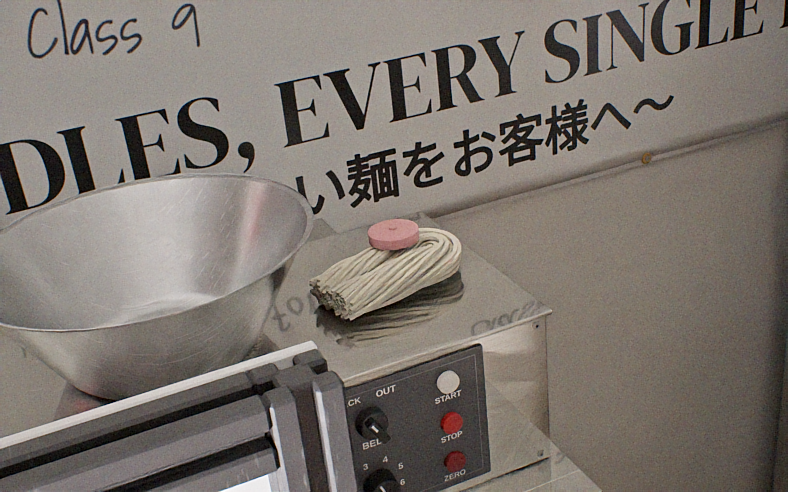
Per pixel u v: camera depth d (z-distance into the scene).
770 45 1.844
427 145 1.617
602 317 1.947
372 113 1.554
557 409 1.992
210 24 1.396
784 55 1.868
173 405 0.353
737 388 2.203
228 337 0.755
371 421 0.788
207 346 0.744
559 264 1.850
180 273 0.932
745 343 2.156
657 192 1.883
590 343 1.961
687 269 1.995
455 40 1.566
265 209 0.896
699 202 1.939
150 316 0.913
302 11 1.445
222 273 0.921
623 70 1.725
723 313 2.090
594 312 1.933
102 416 0.351
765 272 2.096
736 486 2.338
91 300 0.900
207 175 0.936
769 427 2.305
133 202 0.934
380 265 0.911
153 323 0.688
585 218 1.834
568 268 1.863
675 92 1.792
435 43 1.553
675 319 2.036
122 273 0.922
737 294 2.086
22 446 0.339
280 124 1.498
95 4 1.322
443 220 1.690
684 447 2.204
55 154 1.375
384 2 1.492
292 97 1.489
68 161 1.386
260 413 0.345
